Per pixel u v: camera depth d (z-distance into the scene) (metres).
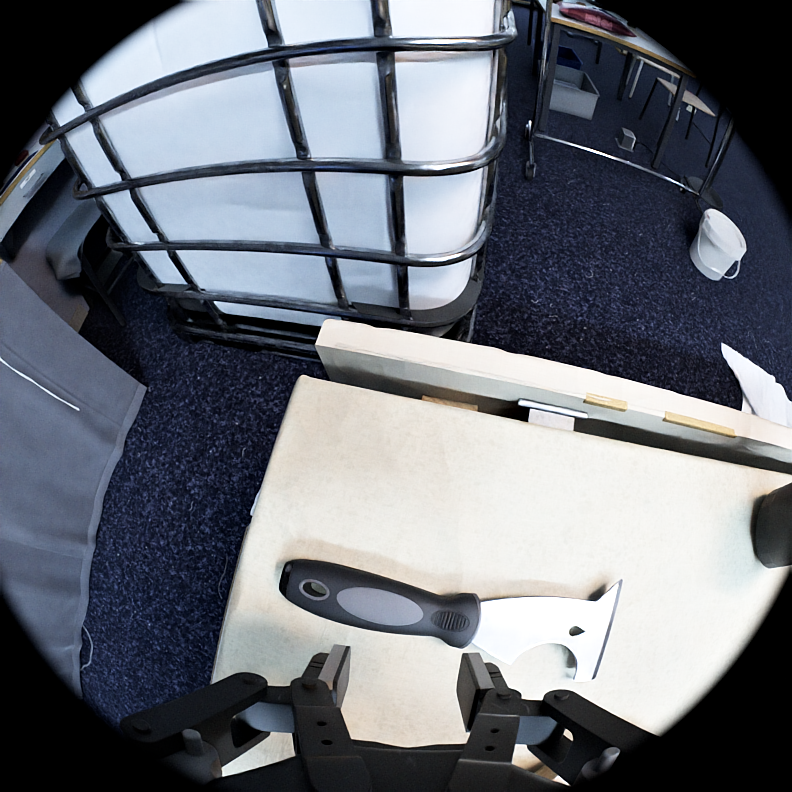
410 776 0.055
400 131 0.487
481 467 0.266
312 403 0.292
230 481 1.116
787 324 1.198
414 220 0.657
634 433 0.324
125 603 0.957
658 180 1.589
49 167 0.766
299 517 0.260
